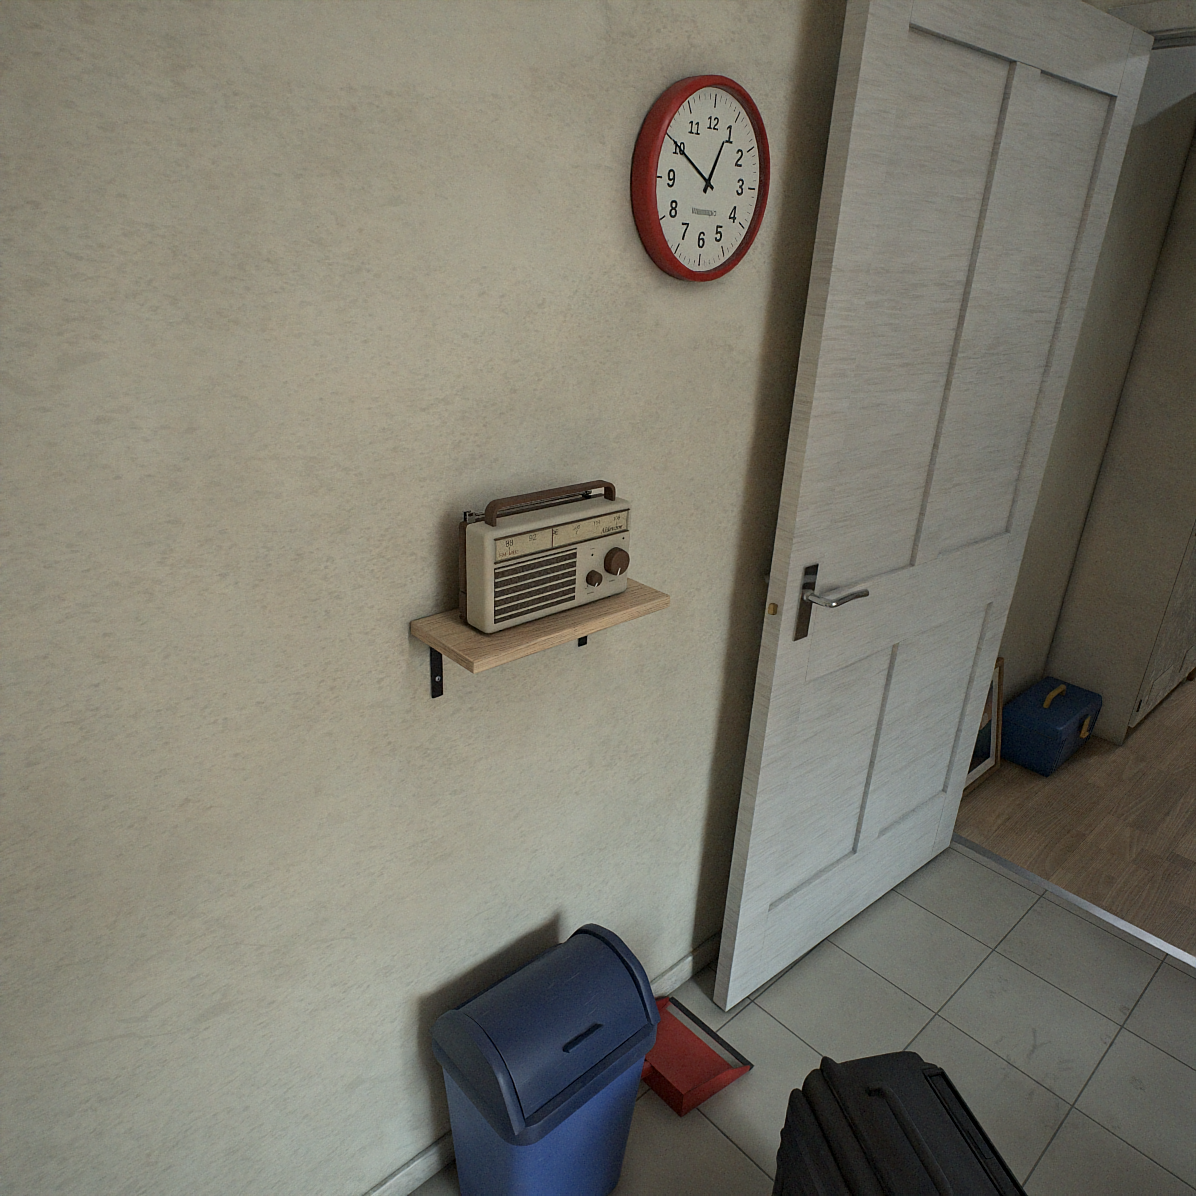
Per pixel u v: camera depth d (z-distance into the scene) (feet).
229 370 2.939
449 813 4.343
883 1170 3.630
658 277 4.162
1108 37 5.339
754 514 5.346
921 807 7.551
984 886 7.801
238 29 2.641
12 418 2.560
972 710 7.521
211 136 2.682
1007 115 4.916
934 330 5.239
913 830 7.554
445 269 3.374
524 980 4.584
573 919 5.392
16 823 2.931
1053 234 5.792
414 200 3.199
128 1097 3.579
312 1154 4.446
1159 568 9.484
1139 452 9.370
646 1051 4.644
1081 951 7.117
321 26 2.797
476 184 3.350
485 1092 4.220
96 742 3.029
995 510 6.610
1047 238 5.757
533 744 4.613
